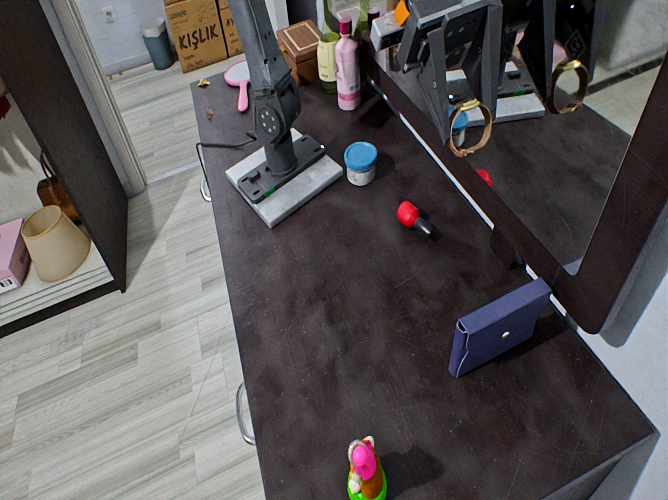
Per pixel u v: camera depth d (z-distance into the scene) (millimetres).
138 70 3343
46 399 1559
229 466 1315
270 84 675
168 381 1536
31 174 2017
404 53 468
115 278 1786
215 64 3214
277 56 683
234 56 3258
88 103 1966
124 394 1527
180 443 1383
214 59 3207
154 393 1513
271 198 770
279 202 759
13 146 1923
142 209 2202
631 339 475
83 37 1847
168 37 3231
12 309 1730
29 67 1432
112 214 1936
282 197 767
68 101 1731
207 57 3180
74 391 1564
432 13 422
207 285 1804
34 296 1761
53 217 1872
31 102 1379
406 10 510
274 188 776
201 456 1347
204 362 1565
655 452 481
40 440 1459
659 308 432
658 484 488
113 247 1833
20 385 1614
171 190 2272
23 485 1367
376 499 435
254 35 645
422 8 423
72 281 1786
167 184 2312
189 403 1469
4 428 1507
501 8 430
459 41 460
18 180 2010
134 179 2235
